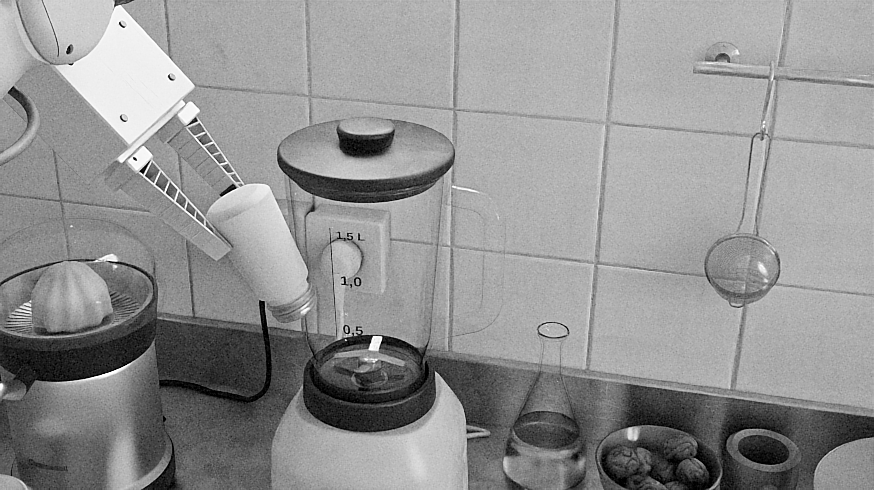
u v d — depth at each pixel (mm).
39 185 1292
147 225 1280
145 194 840
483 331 1234
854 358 1145
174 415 1272
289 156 935
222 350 1308
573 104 1102
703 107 1074
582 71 1087
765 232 1111
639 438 1177
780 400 1170
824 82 997
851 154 1060
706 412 1192
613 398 1211
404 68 1128
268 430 1249
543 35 1081
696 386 1192
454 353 1246
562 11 1067
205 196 1246
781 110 1057
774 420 1177
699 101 1072
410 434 1010
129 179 828
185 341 1315
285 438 1035
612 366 1215
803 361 1160
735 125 1074
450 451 1040
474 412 1261
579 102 1100
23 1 633
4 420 1259
